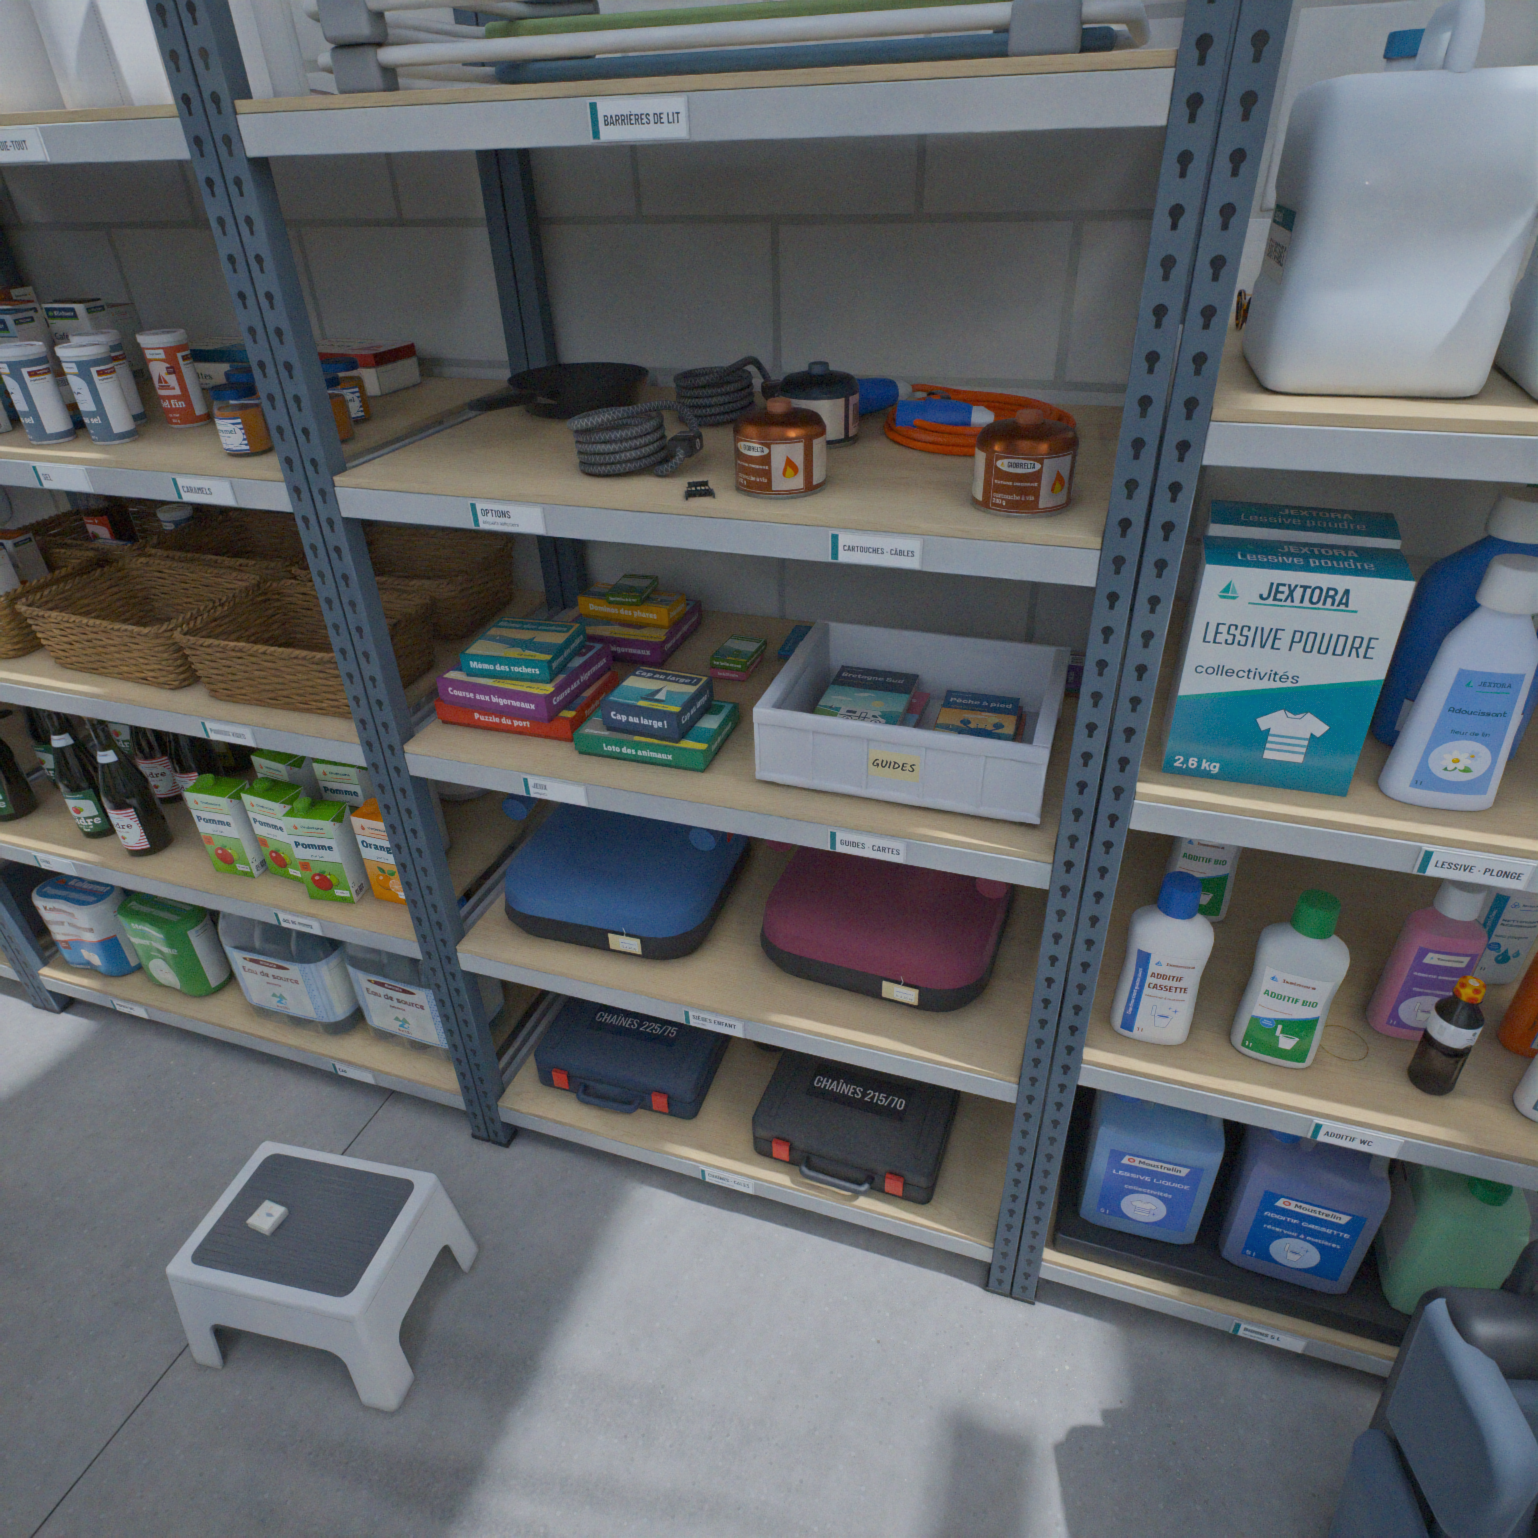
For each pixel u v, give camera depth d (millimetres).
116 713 1676
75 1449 1544
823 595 1823
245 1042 2117
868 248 1501
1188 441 930
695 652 1734
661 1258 1780
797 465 1126
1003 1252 1644
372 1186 1657
